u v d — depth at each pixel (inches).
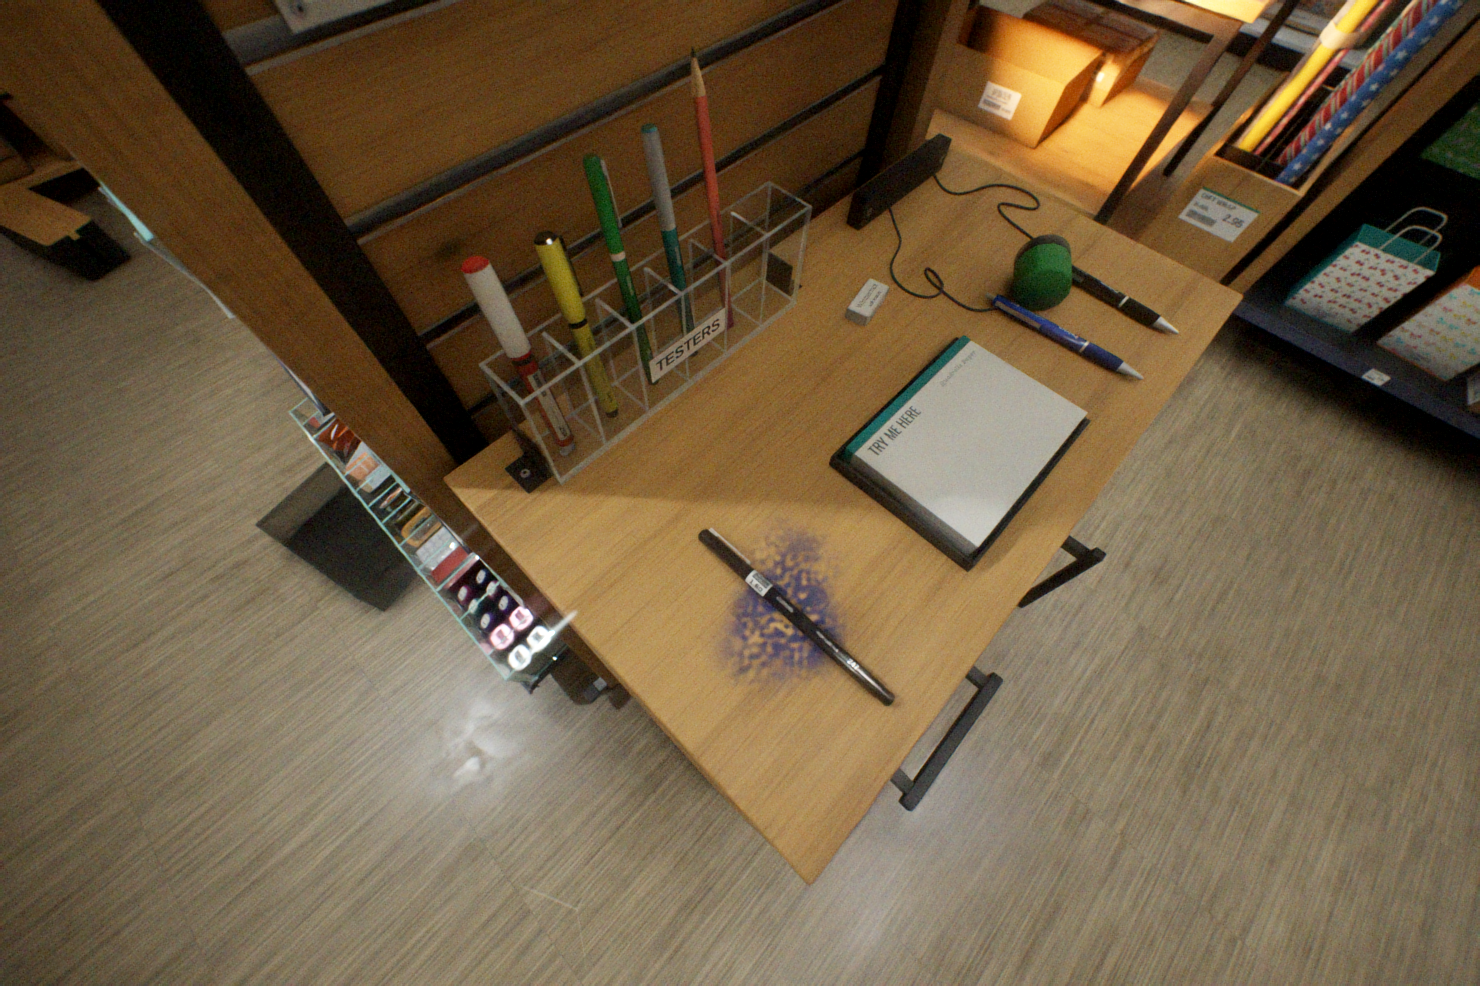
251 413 59.55
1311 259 64.95
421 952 38.28
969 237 19.42
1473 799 44.16
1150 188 82.18
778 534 13.80
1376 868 41.80
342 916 39.14
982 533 13.04
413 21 9.52
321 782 43.08
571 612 12.75
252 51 8.66
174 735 44.44
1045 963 38.70
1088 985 38.17
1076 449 15.21
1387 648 49.85
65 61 6.38
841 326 17.24
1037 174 66.97
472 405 15.96
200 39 7.70
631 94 13.85
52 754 43.62
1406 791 44.34
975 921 39.75
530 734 45.02
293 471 56.24
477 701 46.14
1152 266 18.88
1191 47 103.48
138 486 55.07
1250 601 51.71
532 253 14.22
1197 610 51.19
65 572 50.70
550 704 46.14
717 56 14.85
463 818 42.13
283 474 56.05
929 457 14.03
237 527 53.18
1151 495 56.97
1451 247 56.95
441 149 11.11
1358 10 48.08
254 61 8.49
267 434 58.31
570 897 39.93
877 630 12.70
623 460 14.74
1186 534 54.91
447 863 40.75
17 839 40.91
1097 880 41.07
